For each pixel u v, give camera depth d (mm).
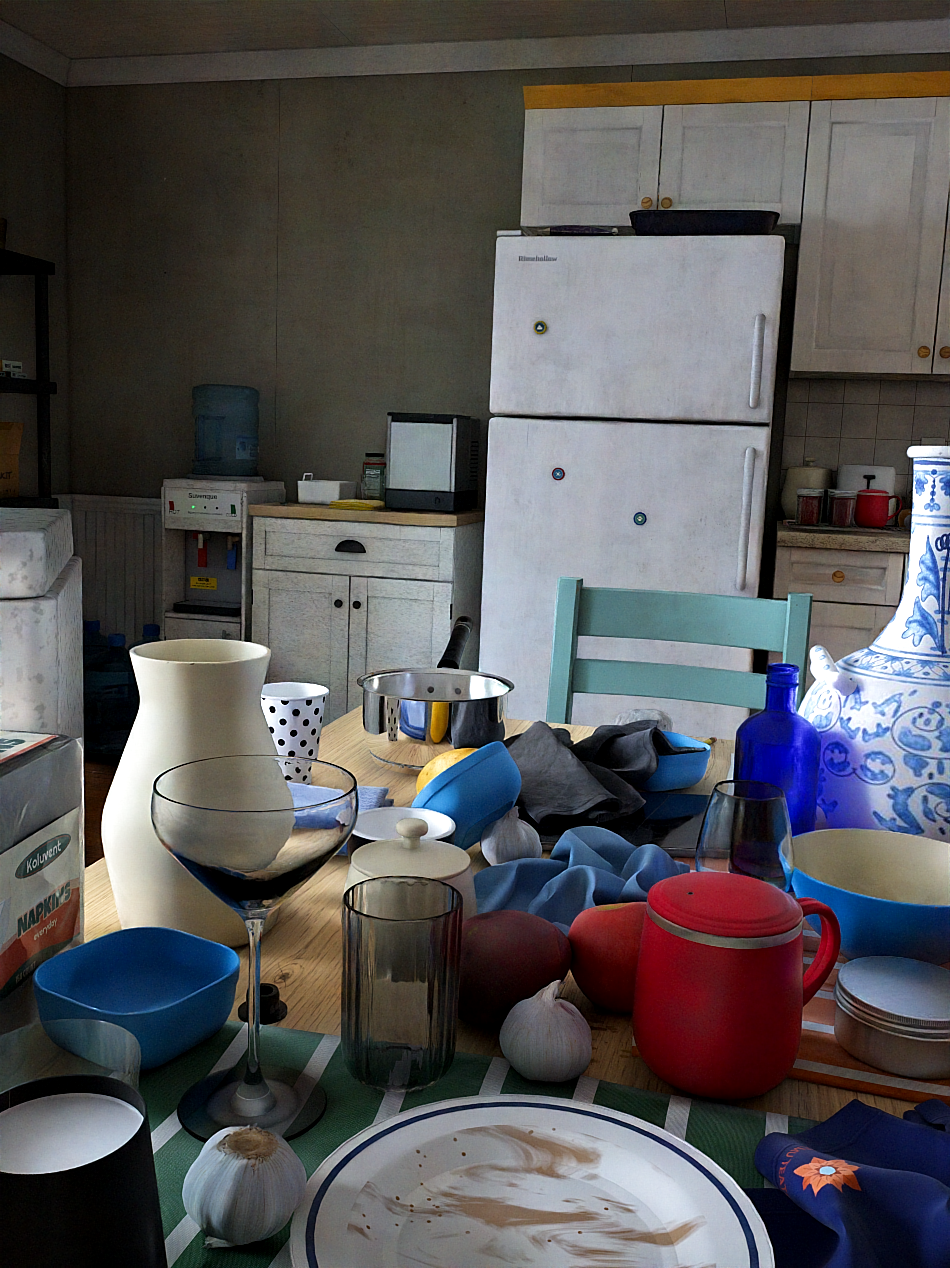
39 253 4152
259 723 807
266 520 3763
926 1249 492
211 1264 492
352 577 3717
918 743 906
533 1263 492
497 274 3158
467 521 3722
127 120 4183
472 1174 550
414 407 4069
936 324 3354
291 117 4034
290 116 4035
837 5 3378
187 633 3950
